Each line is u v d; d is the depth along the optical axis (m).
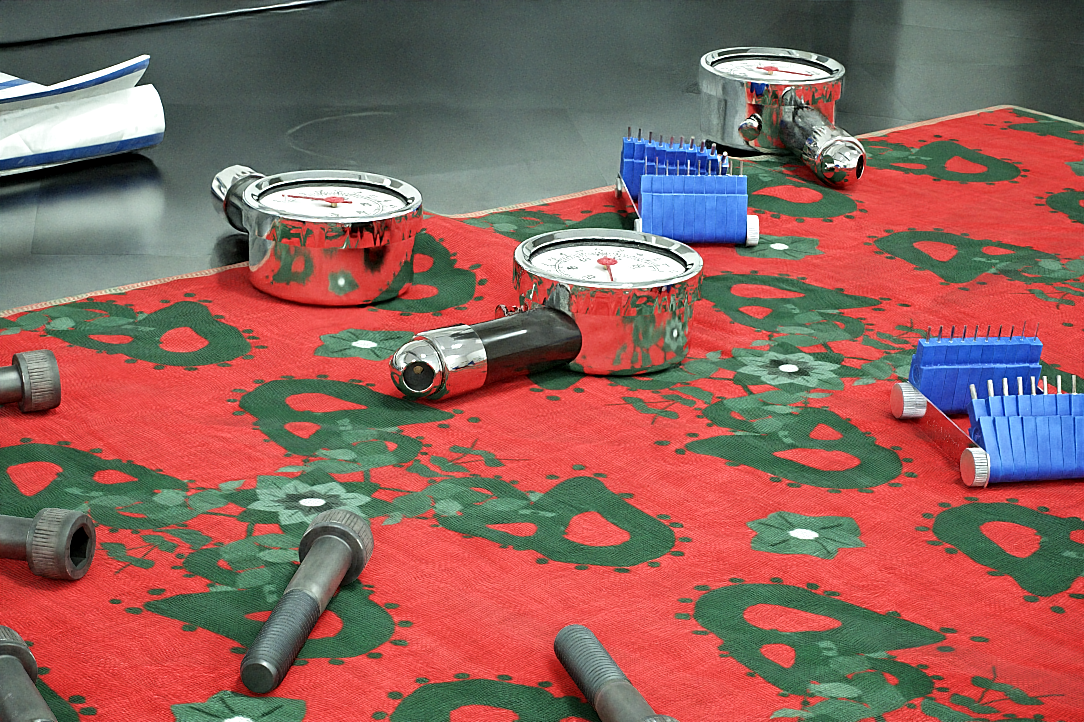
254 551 0.666
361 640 0.622
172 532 0.674
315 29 1.202
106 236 0.904
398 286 0.848
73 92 0.960
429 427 0.750
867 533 0.694
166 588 0.643
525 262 0.795
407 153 1.017
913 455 0.746
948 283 0.893
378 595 0.645
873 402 0.784
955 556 0.683
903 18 1.279
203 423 0.745
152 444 0.728
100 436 0.732
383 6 1.252
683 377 0.796
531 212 0.947
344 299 0.838
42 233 0.904
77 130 0.967
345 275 0.836
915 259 0.917
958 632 0.641
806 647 0.629
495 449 0.737
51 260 0.877
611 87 1.127
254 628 0.625
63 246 0.892
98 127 0.973
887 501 0.715
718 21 1.255
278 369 0.788
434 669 0.610
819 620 0.643
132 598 0.637
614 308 0.782
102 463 0.714
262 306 0.840
